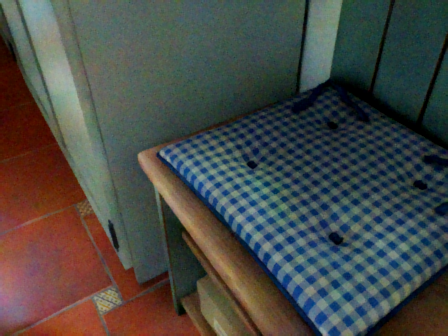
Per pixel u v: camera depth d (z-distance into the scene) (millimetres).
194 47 716
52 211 1187
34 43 949
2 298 980
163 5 644
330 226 489
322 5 779
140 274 980
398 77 654
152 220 900
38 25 792
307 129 620
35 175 1301
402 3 603
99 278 1018
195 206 554
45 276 1024
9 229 1139
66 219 1163
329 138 599
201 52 729
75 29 595
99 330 918
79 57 620
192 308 882
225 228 525
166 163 591
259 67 820
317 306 405
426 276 438
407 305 443
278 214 493
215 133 614
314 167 551
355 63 720
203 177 545
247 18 741
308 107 658
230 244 506
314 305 406
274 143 596
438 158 561
